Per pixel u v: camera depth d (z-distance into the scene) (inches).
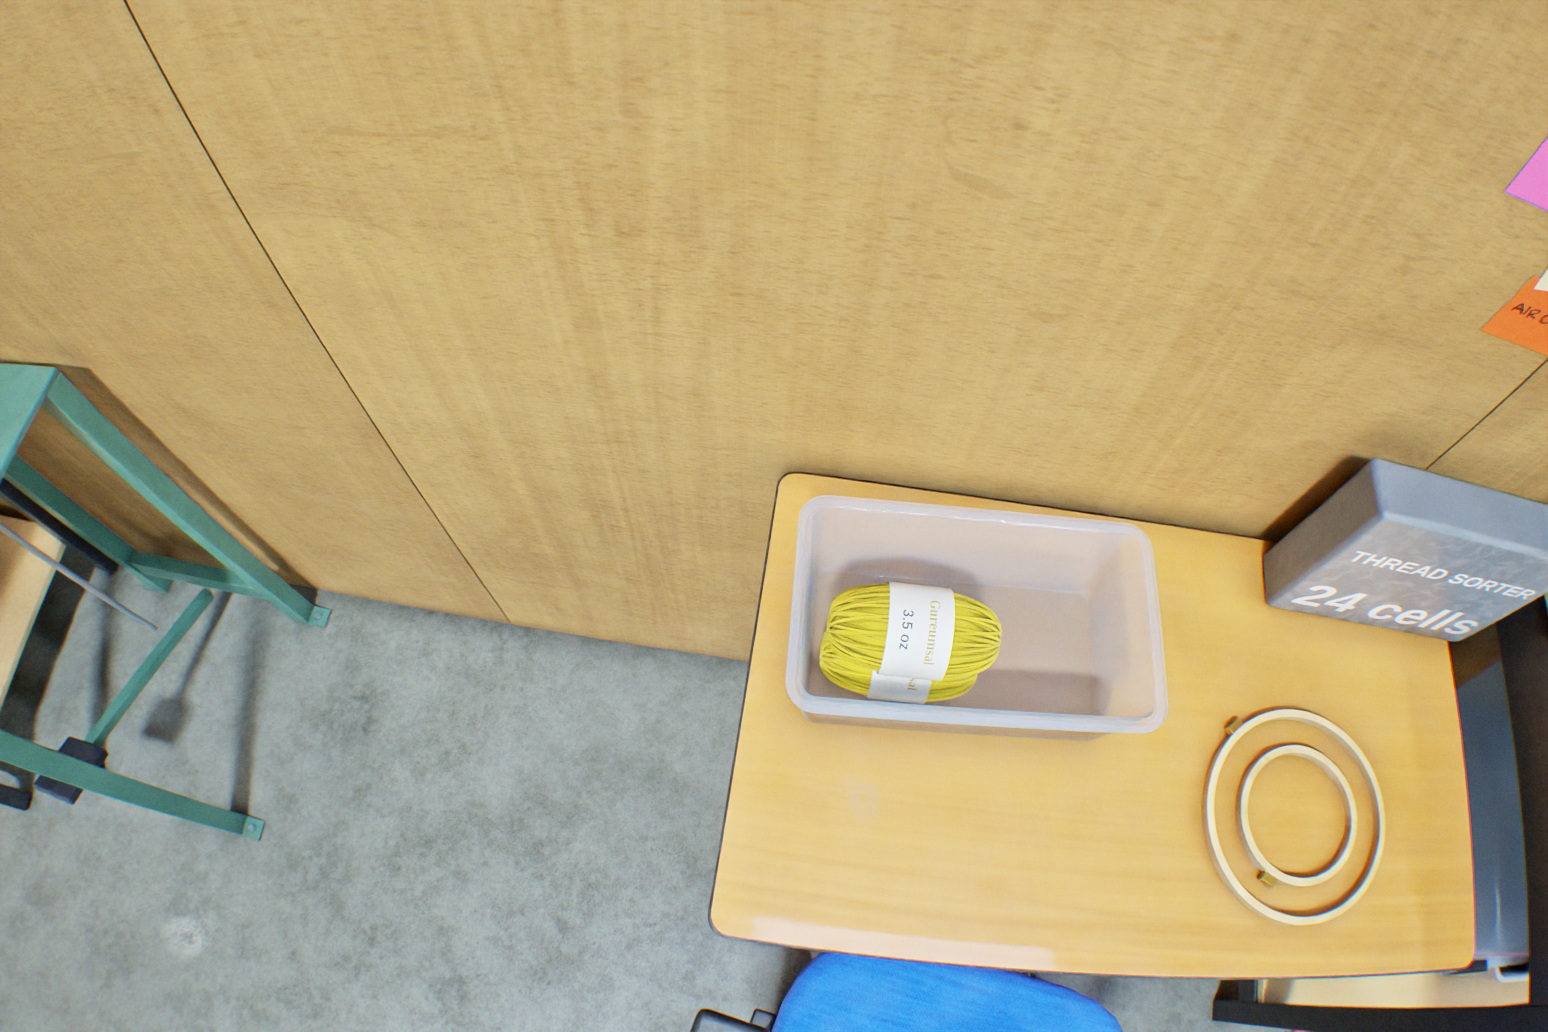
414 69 21.36
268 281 30.86
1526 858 27.56
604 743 61.60
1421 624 32.44
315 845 57.51
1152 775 31.17
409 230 27.49
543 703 62.95
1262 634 33.79
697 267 27.51
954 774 31.41
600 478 41.78
